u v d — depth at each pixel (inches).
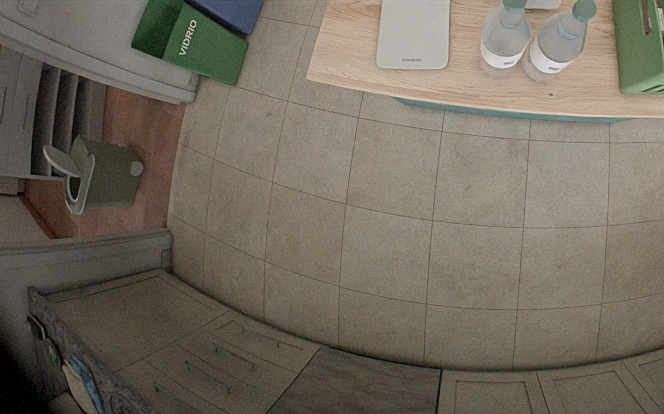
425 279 42.45
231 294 30.57
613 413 22.06
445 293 41.80
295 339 28.11
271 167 45.26
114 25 25.72
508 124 57.97
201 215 36.06
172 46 32.43
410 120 55.21
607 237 50.42
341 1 27.00
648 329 41.45
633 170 57.08
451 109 54.51
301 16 59.75
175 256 29.33
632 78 25.26
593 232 50.64
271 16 58.26
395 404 21.13
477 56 26.99
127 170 30.10
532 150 56.43
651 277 47.05
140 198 31.43
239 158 44.06
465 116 57.35
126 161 30.53
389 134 53.32
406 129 54.34
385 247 43.86
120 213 27.14
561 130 58.93
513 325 40.44
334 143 50.39
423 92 24.86
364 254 42.41
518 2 15.58
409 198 48.84
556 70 22.28
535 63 22.75
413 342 35.92
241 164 43.68
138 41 30.81
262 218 40.31
